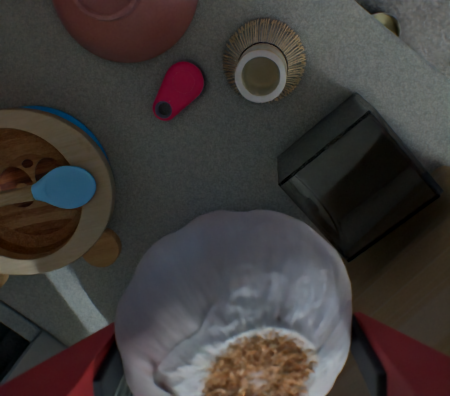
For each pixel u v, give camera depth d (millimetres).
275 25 390
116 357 125
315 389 121
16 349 1652
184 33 416
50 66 435
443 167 418
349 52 407
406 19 1246
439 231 358
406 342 116
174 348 111
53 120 393
